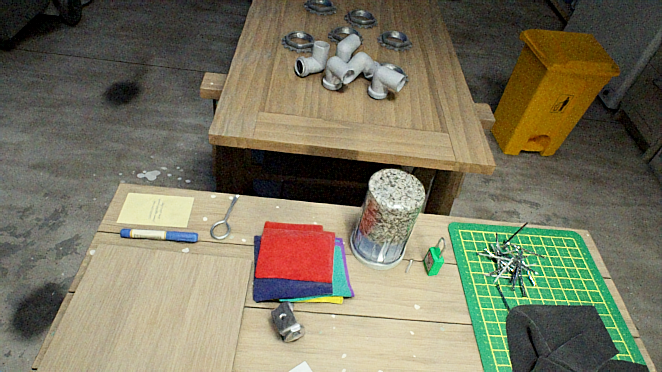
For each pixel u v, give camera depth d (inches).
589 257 36.06
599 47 85.10
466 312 31.10
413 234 35.43
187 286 29.27
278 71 54.63
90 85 93.45
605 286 34.19
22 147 78.69
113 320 27.02
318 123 47.87
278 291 29.31
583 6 127.20
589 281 34.33
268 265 30.43
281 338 28.02
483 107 56.94
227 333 27.42
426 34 66.23
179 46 108.59
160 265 30.08
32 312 58.54
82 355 25.36
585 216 85.61
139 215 33.15
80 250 65.94
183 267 30.21
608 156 100.43
